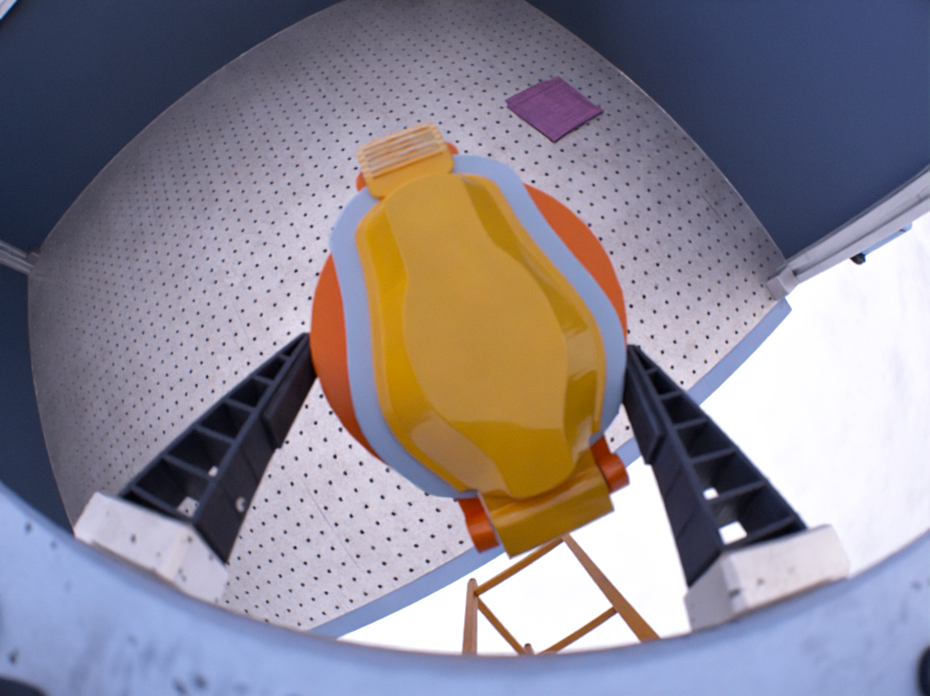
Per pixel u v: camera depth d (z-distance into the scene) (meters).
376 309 0.085
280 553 0.460
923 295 1.393
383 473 0.482
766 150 0.445
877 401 1.283
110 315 0.527
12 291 0.484
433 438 0.081
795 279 0.490
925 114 0.162
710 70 0.436
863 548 1.140
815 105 0.314
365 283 0.087
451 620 1.175
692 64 0.458
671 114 0.578
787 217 0.482
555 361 0.080
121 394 0.500
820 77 0.278
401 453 0.085
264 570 0.454
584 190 0.553
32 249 0.533
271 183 0.568
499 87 0.594
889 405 1.275
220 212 0.557
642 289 0.524
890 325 1.356
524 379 0.079
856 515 1.181
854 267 1.416
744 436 1.280
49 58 0.263
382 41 0.627
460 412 0.078
